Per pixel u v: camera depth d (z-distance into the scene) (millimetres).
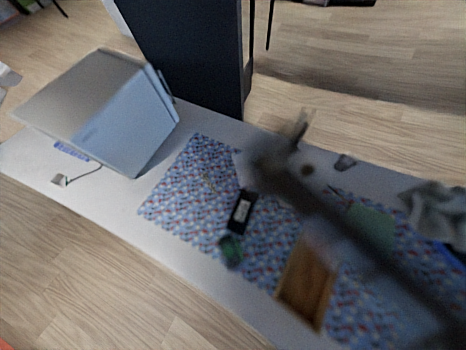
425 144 1830
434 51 2283
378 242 133
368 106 2073
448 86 2071
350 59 2389
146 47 1292
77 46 2977
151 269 1575
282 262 710
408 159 1783
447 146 1805
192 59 1332
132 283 1548
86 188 925
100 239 1722
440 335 117
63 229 1795
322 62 2423
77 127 620
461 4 2521
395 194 785
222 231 777
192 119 1058
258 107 2225
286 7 2962
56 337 1468
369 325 626
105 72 725
